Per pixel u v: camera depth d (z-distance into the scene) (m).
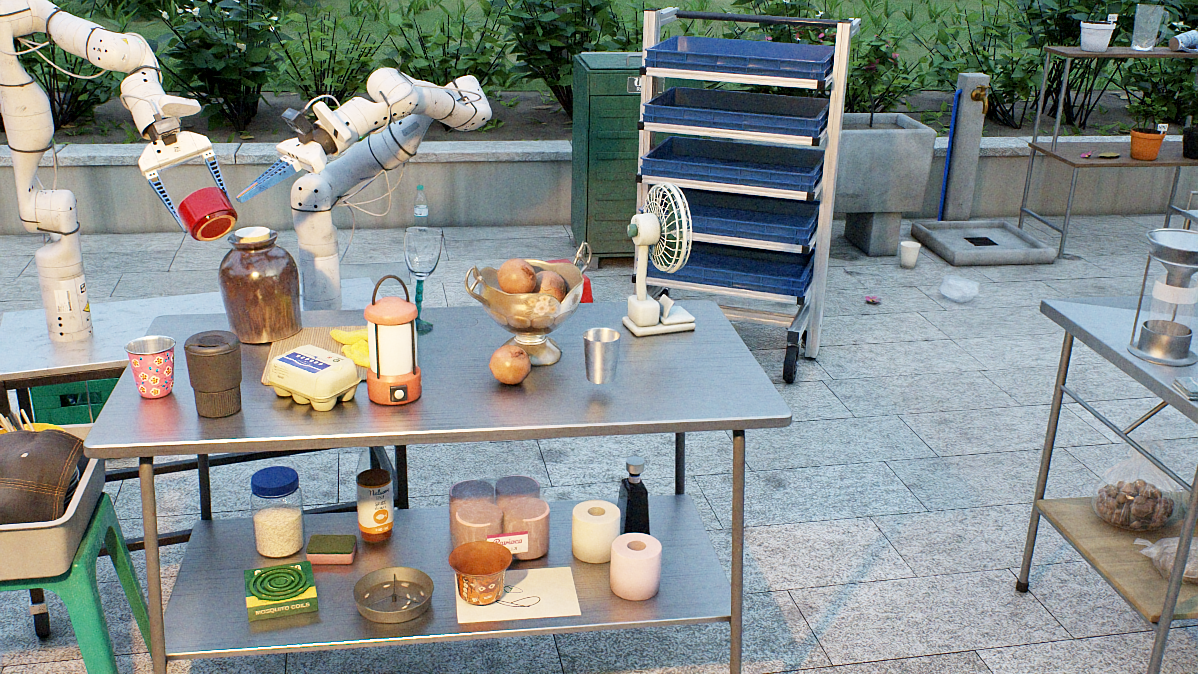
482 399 2.073
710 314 2.501
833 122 3.913
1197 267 2.222
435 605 2.269
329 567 2.382
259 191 2.148
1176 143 5.732
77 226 2.520
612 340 2.105
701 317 2.483
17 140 2.372
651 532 2.539
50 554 2.024
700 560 2.440
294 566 2.322
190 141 2.144
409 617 2.216
